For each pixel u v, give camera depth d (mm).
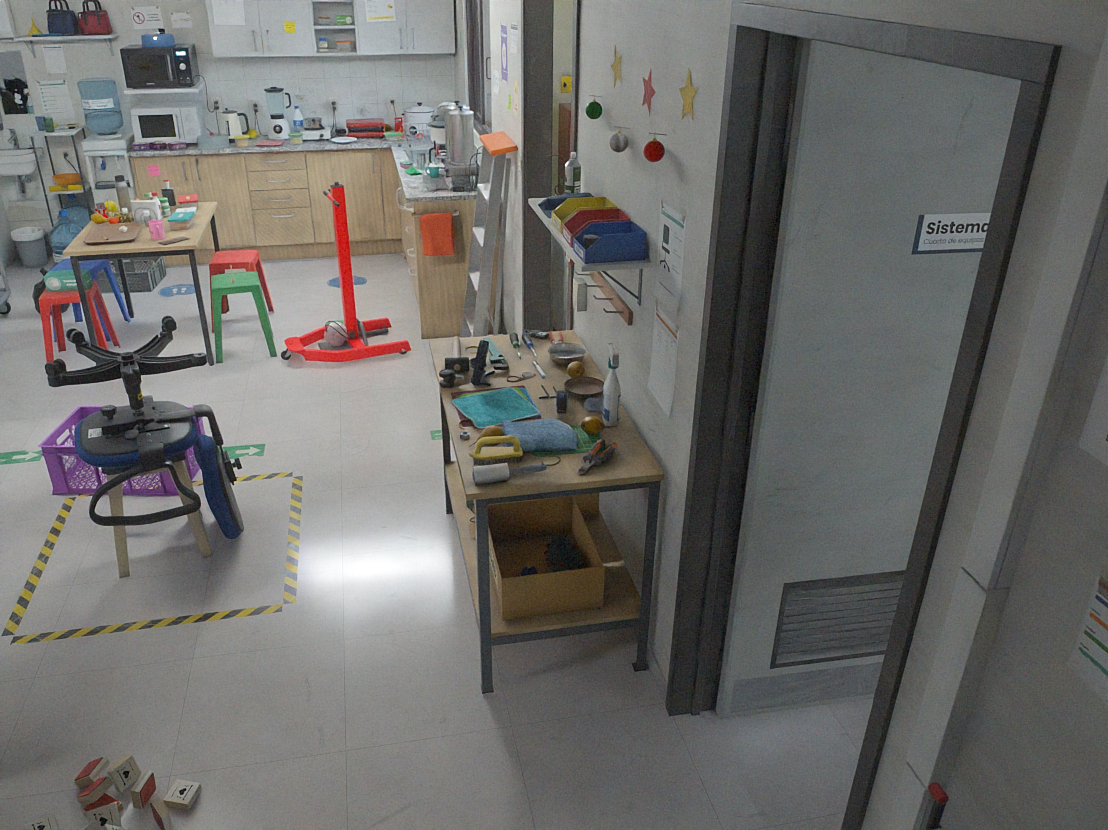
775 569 2628
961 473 1343
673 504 2709
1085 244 1018
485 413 3022
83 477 4005
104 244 4955
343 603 3394
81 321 5933
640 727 2863
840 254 2189
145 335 5726
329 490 4102
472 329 5153
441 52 6814
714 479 2495
